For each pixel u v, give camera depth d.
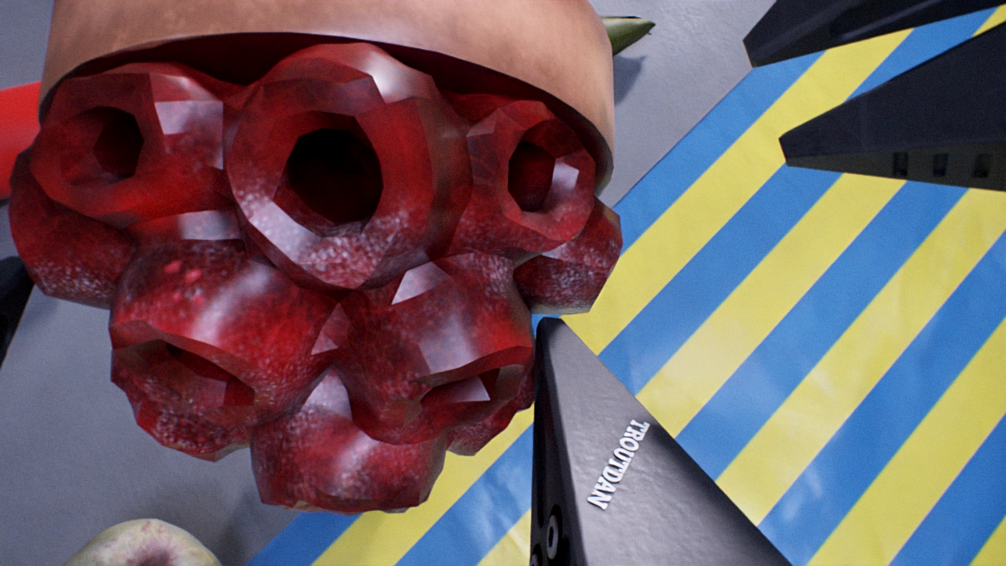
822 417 0.397
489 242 0.101
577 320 0.411
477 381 0.113
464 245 0.101
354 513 0.129
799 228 0.430
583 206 0.109
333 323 0.101
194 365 0.104
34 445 0.386
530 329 0.110
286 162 0.088
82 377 0.396
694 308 0.414
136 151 0.103
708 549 0.087
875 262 0.424
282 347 0.095
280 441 0.109
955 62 0.090
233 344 0.090
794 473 0.388
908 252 0.426
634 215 0.431
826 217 0.432
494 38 0.098
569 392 0.109
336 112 0.083
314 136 0.096
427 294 0.098
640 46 0.465
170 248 0.093
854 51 0.467
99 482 0.381
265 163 0.086
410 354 0.096
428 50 0.093
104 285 0.111
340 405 0.109
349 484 0.107
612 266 0.130
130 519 0.375
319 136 0.098
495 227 0.099
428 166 0.085
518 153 0.112
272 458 0.110
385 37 0.091
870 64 0.464
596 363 0.117
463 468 0.386
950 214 0.434
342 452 0.107
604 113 0.118
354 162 0.107
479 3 0.098
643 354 0.406
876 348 0.409
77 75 0.099
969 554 0.377
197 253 0.093
